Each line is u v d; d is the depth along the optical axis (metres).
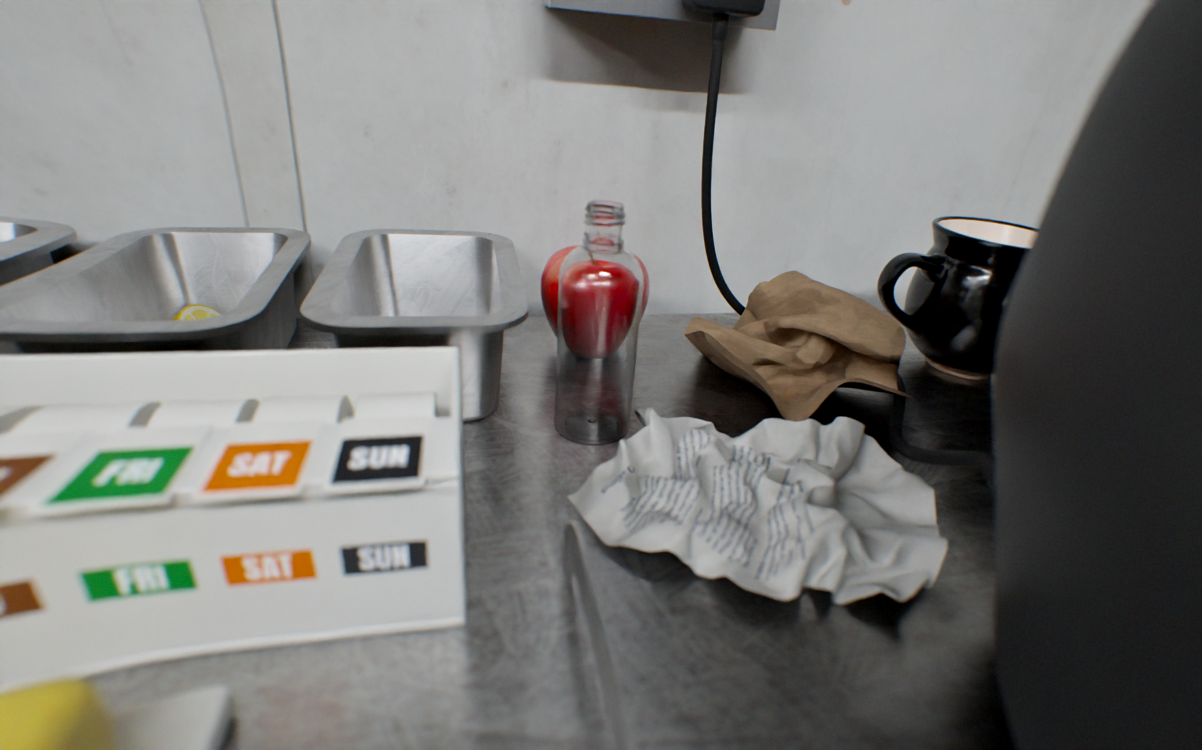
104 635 0.196
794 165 0.507
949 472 0.342
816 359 0.402
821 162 0.512
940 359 0.443
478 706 0.200
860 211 0.540
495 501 0.290
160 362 0.252
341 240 0.410
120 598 0.192
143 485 0.179
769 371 0.412
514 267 0.389
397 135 0.431
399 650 0.216
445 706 0.199
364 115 0.421
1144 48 0.131
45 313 0.300
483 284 0.456
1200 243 0.101
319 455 0.200
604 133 0.462
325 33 0.395
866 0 0.462
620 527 0.273
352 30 0.397
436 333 0.301
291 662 0.209
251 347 0.324
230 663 0.206
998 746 0.202
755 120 0.484
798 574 0.246
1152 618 0.106
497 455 0.323
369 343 0.310
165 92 0.390
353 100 0.415
